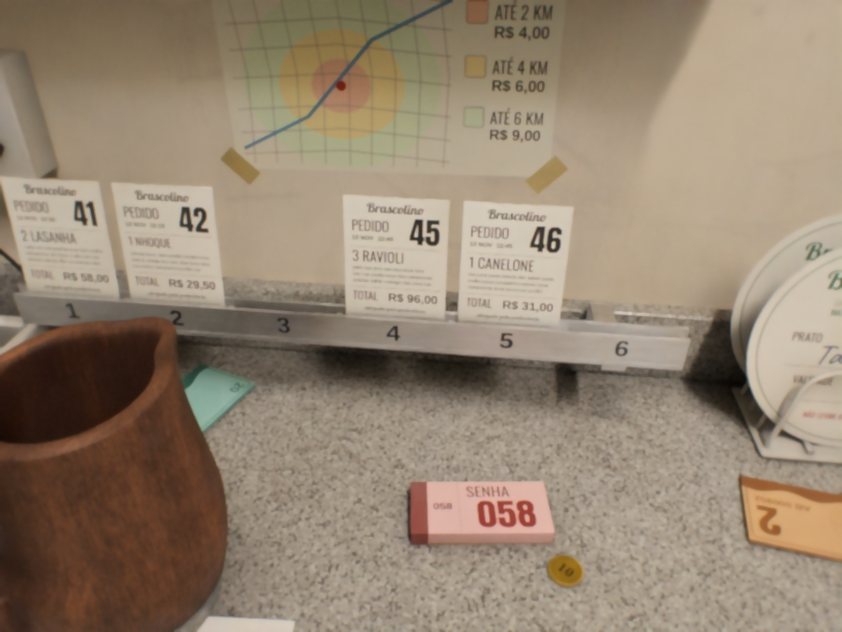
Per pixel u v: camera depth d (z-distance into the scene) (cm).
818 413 54.7
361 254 50.1
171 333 38.1
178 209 50.0
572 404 60.8
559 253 48.5
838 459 54.8
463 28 57.3
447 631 42.6
